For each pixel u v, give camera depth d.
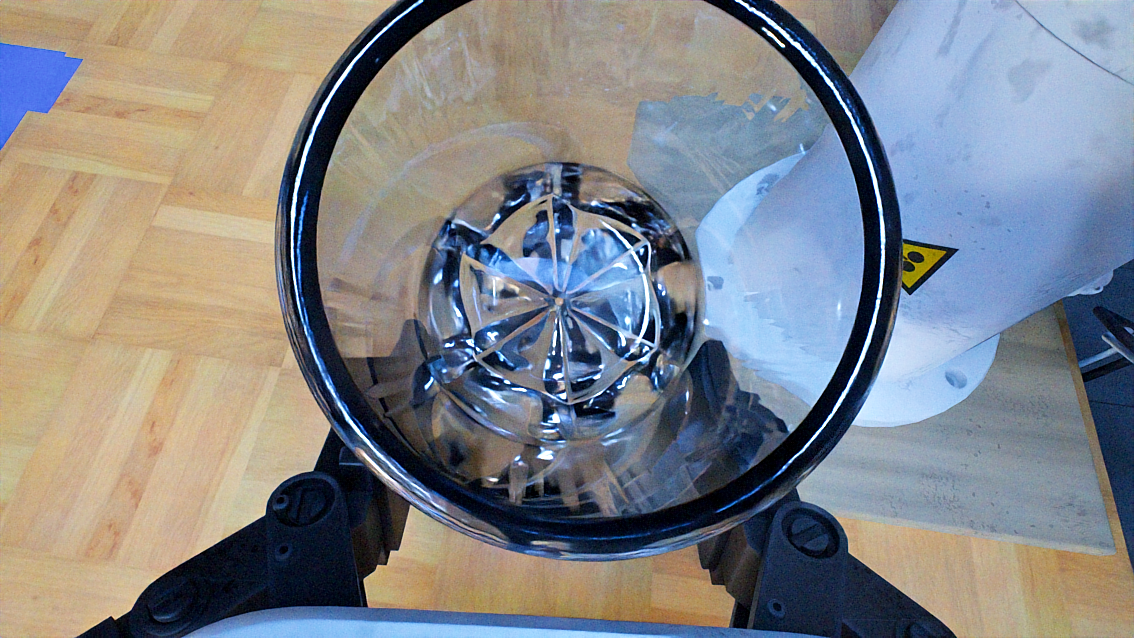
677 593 0.223
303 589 0.090
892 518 0.231
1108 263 0.160
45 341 0.248
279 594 0.089
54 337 0.249
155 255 0.268
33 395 0.238
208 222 0.277
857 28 0.363
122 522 0.221
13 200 0.275
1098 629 0.227
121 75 0.311
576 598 0.220
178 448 0.233
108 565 0.215
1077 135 0.128
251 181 0.288
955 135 0.147
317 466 0.113
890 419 0.237
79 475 0.227
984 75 0.136
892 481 0.237
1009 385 0.258
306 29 0.333
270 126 0.303
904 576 0.231
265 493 0.228
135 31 0.324
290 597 0.089
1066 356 0.266
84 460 0.229
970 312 0.186
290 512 0.100
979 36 0.134
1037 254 0.157
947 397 0.243
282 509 0.099
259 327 0.257
